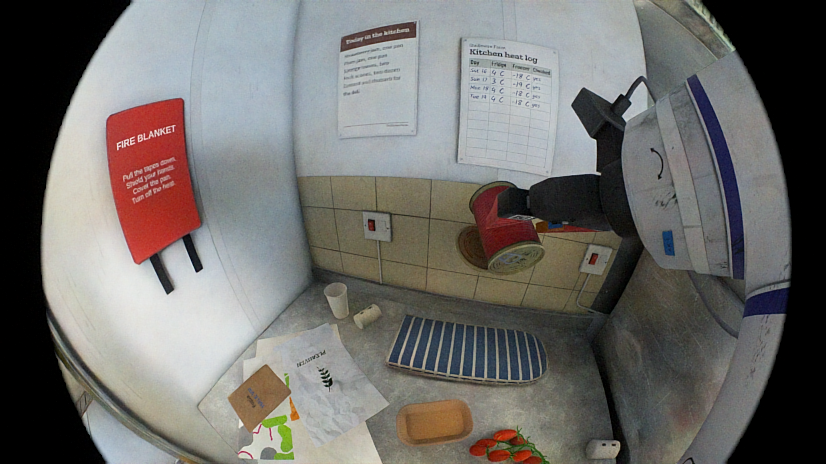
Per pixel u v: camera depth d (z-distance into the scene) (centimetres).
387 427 34.0
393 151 49.1
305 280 72.8
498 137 40.3
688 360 12.4
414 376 45.8
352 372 45.4
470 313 62.9
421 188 51.3
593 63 24.4
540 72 30.3
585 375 39.9
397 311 65.8
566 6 18.4
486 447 28.0
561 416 31.9
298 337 52.8
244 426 26.2
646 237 6.3
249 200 44.7
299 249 67.9
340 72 41.1
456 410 37.6
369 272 68.9
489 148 42.1
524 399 38.1
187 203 25.0
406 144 47.4
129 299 13.4
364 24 33.6
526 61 30.0
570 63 26.9
